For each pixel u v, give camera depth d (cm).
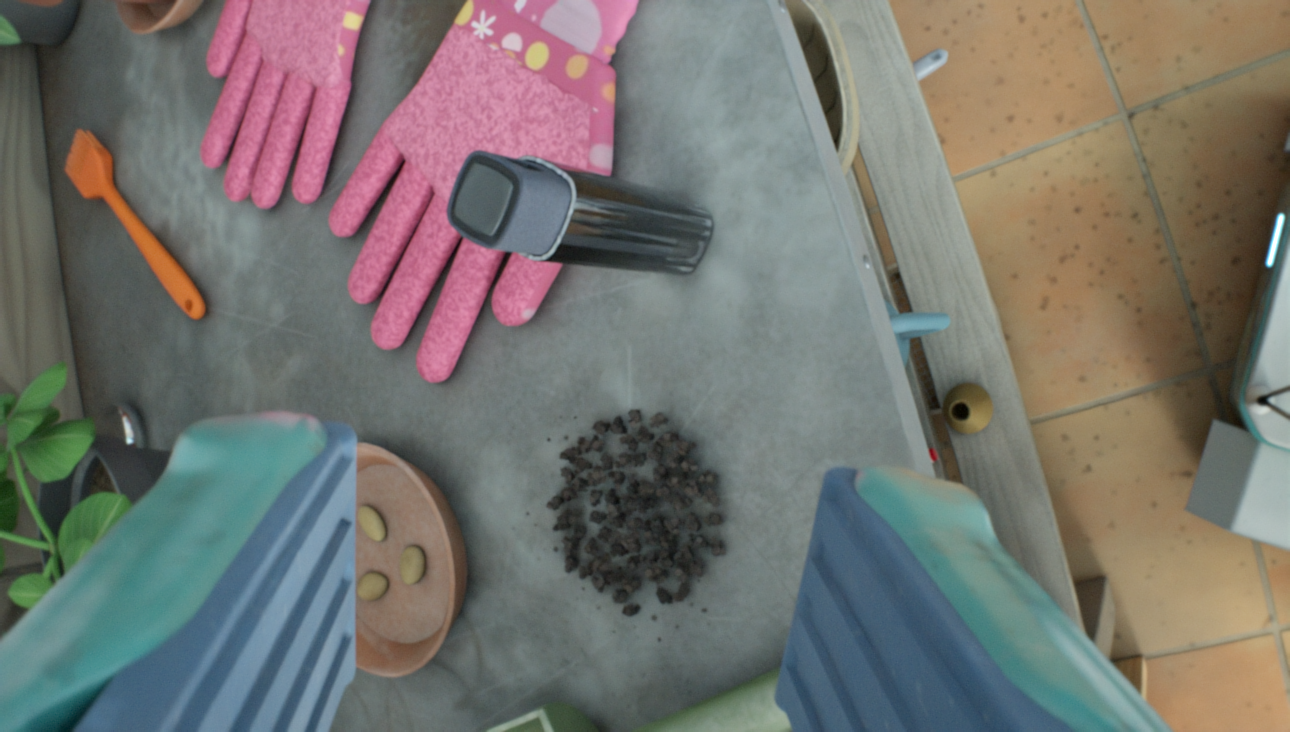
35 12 57.8
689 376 35.5
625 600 37.1
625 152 36.6
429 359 40.8
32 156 62.1
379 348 44.3
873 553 6.5
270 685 5.1
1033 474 80.2
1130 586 102.4
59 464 37.6
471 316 40.1
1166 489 100.1
